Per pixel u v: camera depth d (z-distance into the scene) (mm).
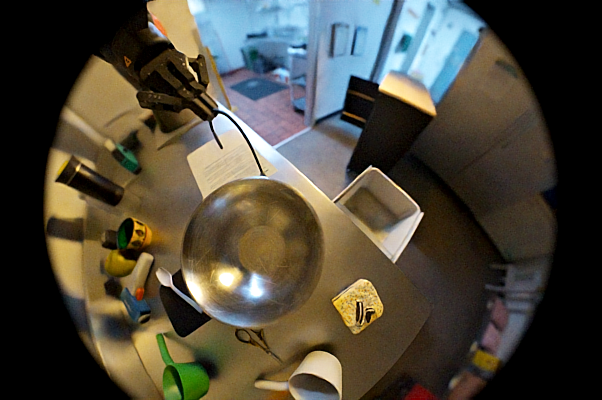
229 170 359
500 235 939
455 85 658
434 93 2630
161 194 329
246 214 287
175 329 188
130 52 59
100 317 119
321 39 835
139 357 138
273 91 2321
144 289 216
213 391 139
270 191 257
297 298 173
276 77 2579
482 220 1115
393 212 703
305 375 162
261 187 251
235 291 214
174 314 202
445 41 1500
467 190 1073
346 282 250
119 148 280
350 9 662
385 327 207
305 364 151
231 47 2508
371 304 196
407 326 203
